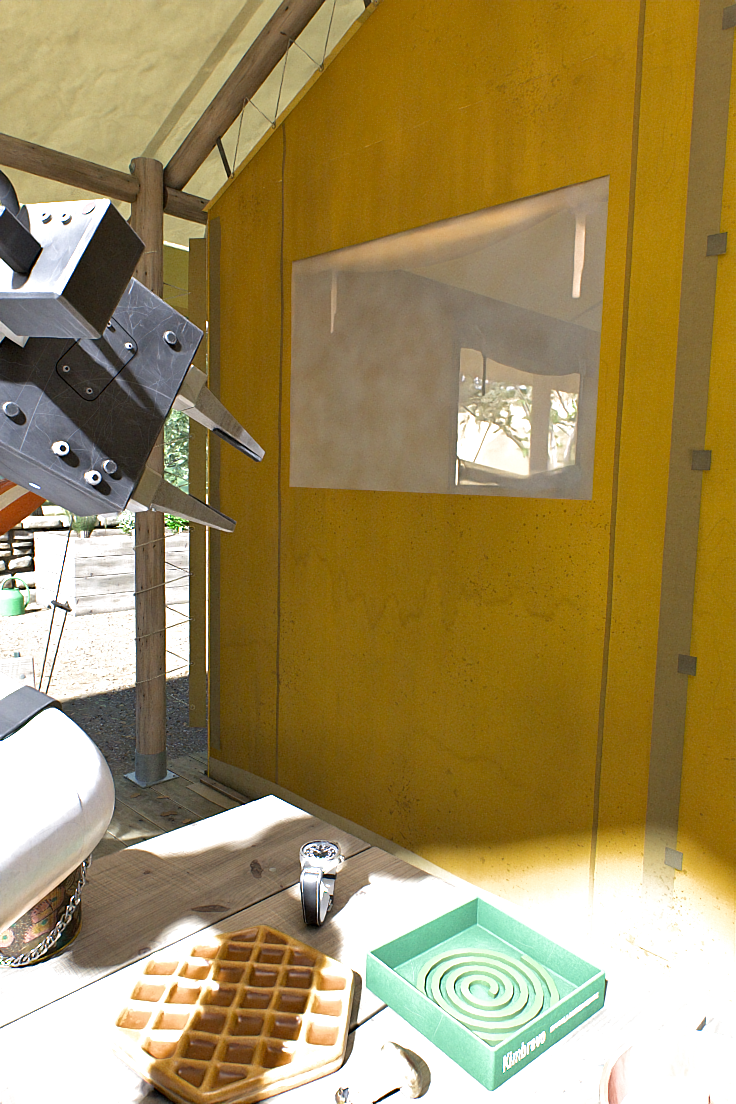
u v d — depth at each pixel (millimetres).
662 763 1621
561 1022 574
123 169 2678
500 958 662
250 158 2487
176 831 894
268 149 2431
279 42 2256
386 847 2235
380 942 692
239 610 2682
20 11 2039
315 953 647
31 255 248
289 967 627
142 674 2795
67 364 322
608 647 1703
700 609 1551
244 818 932
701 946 1589
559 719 1802
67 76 2270
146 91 2396
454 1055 552
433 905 753
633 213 1607
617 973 656
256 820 927
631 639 1663
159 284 2677
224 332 2645
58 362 319
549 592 1802
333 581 2331
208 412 390
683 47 1517
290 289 2389
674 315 1559
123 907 737
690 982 1610
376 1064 549
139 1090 521
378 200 2112
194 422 2749
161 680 2823
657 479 1602
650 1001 622
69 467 322
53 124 2419
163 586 2801
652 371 1598
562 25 1694
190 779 2873
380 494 2170
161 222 2666
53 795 348
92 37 2167
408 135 2024
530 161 1765
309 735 2460
